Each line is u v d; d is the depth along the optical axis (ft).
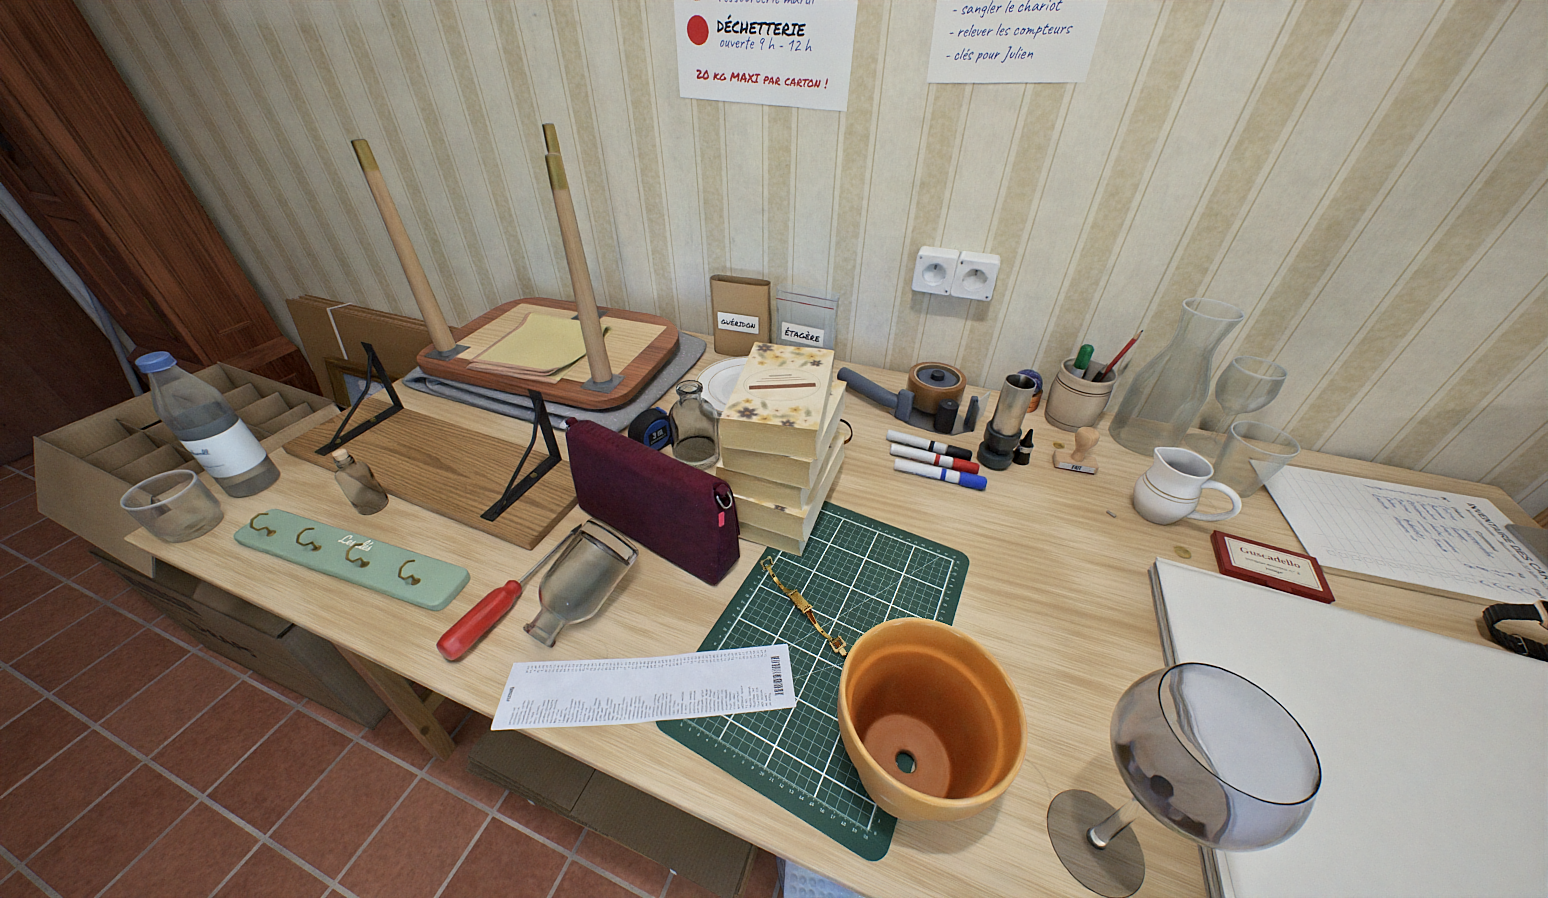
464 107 3.524
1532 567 2.179
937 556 2.218
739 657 1.860
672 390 3.225
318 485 2.555
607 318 3.559
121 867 3.369
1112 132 2.396
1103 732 1.680
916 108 2.613
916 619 1.514
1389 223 2.241
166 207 4.819
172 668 4.401
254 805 3.637
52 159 4.174
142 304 5.035
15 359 6.254
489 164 3.714
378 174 2.574
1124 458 2.739
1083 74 2.315
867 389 3.022
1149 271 2.655
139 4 4.022
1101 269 2.726
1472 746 1.561
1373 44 1.978
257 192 4.796
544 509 2.356
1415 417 2.606
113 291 5.121
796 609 2.015
